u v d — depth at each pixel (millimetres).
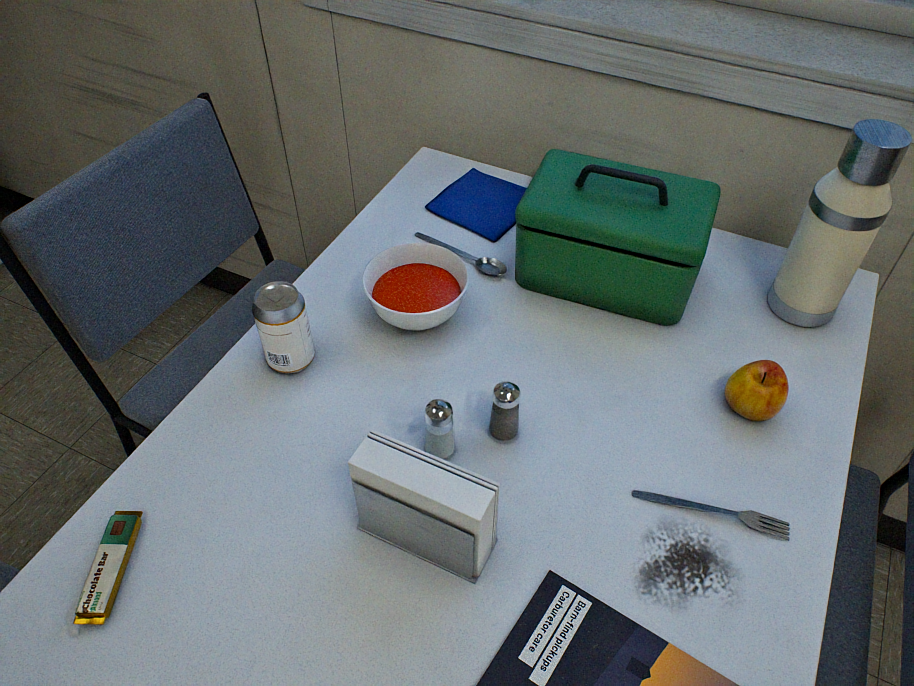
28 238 1093
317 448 914
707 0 1193
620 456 906
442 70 1324
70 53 1764
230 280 2119
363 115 1479
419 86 1370
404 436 926
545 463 899
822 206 929
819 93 1055
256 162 1723
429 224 1215
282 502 862
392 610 775
